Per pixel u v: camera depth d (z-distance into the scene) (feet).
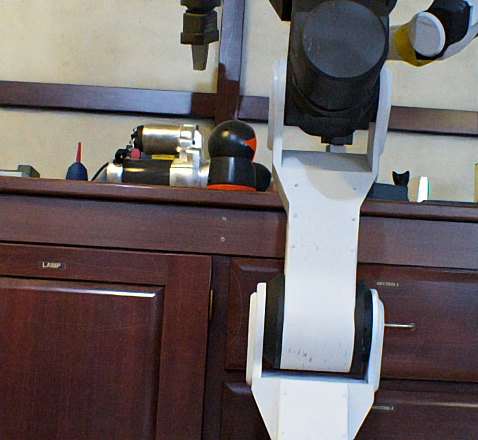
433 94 8.118
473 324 5.497
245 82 8.069
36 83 7.927
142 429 5.349
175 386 5.389
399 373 5.459
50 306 5.415
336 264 4.420
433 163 8.042
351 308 4.368
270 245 5.556
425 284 5.515
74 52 8.046
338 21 3.807
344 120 4.265
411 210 5.550
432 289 5.513
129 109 7.928
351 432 4.439
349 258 4.421
